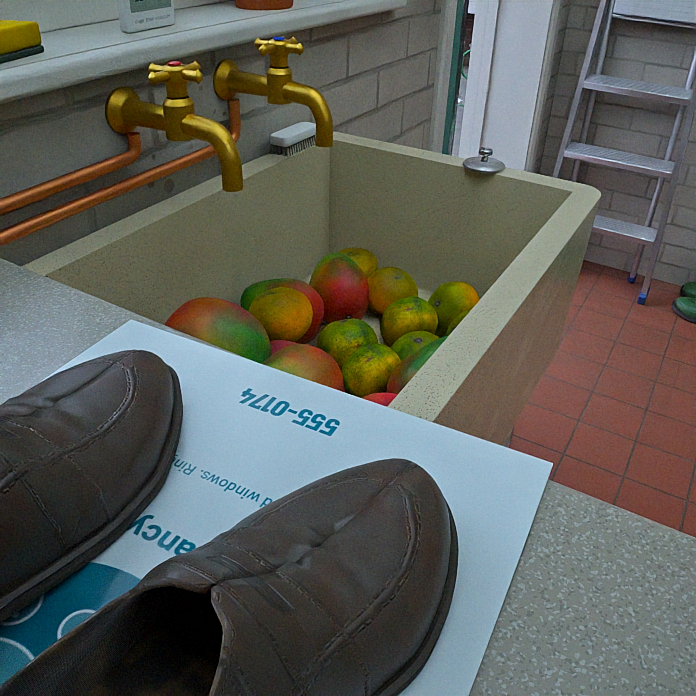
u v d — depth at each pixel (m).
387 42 1.182
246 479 0.341
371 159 1.000
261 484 0.338
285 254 1.013
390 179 0.999
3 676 0.249
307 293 0.868
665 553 0.308
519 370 0.740
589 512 0.329
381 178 1.007
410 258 1.047
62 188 0.668
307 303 0.806
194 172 0.858
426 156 0.960
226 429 0.372
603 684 0.254
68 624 0.269
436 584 0.263
